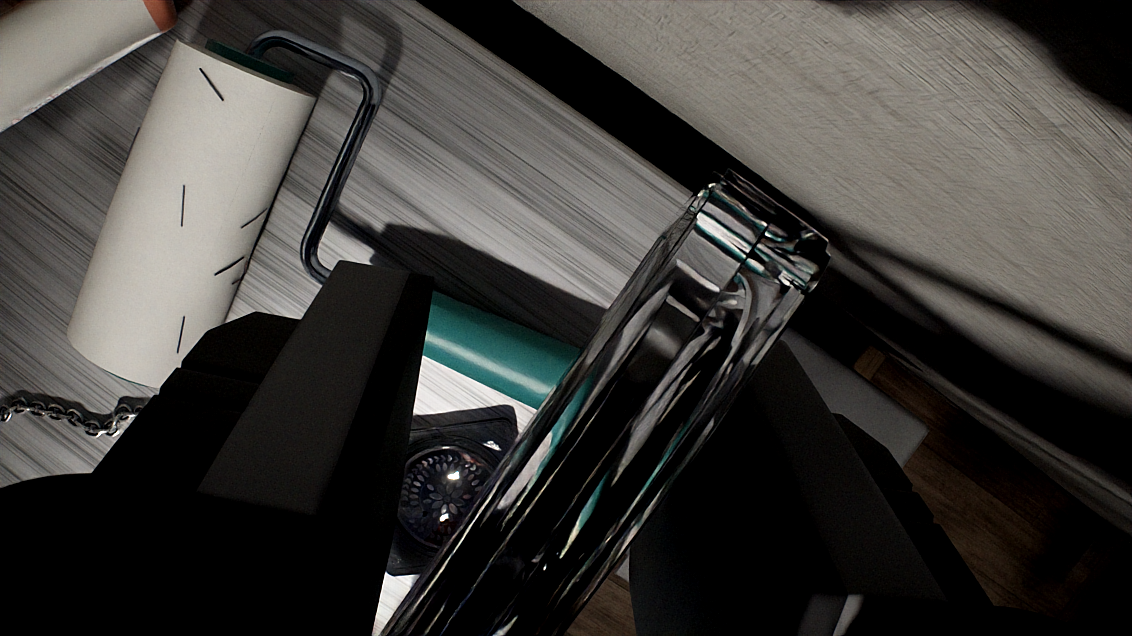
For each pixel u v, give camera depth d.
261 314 0.068
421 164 0.329
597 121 0.734
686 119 0.350
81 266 0.330
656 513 0.074
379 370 0.054
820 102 0.180
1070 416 0.373
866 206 0.258
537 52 0.496
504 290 0.336
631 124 0.543
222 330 0.064
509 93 0.326
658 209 0.333
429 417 0.341
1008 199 0.149
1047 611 1.294
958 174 0.158
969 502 1.263
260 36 0.295
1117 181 0.105
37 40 0.279
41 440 0.339
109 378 0.336
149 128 0.283
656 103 0.365
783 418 0.059
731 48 0.188
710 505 0.060
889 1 0.106
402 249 0.333
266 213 0.307
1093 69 0.084
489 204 0.331
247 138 0.283
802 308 1.216
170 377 0.056
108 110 0.322
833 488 0.051
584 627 1.270
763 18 0.151
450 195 0.331
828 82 0.162
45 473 0.340
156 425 0.050
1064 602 1.293
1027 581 1.285
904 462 0.879
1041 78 0.095
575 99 0.658
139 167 0.283
